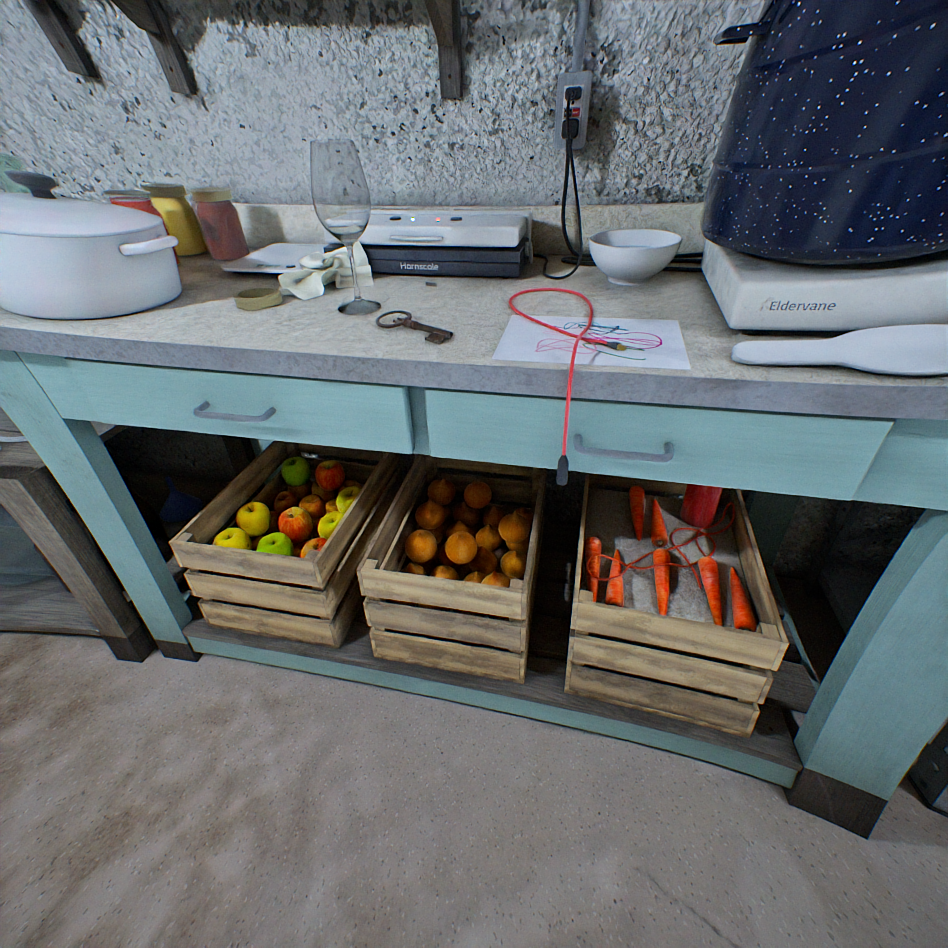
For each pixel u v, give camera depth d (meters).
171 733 1.166
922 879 0.990
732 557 1.084
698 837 0.981
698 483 0.676
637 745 1.096
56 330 0.784
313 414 0.762
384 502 1.342
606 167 1.021
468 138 1.048
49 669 1.327
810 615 1.352
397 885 0.936
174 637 1.257
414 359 0.668
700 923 0.910
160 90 1.151
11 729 1.228
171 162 1.223
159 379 0.793
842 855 0.989
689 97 0.943
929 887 0.985
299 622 1.145
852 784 0.949
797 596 1.401
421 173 1.104
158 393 0.809
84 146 1.258
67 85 1.201
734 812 1.011
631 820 0.995
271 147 1.149
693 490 1.124
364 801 1.031
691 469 0.667
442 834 0.983
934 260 0.638
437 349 0.693
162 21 1.073
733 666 0.911
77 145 1.261
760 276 0.654
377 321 0.765
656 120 0.967
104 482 1.001
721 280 0.739
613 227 1.036
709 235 0.733
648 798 1.021
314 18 1.017
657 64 0.930
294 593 1.090
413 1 0.967
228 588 1.134
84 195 1.320
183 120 1.168
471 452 0.733
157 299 0.865
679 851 0.965
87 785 1.114
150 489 1.717
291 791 1.054
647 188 1.027
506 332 0.734
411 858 0.960
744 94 0.659
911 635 0.756
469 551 1.139
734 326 0.668
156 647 1.344
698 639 0.887
